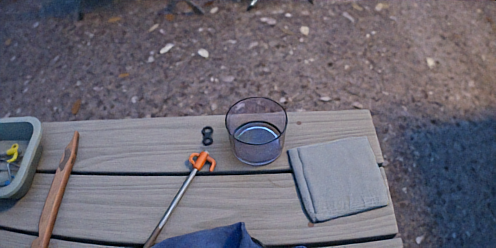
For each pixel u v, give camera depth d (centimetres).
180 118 58.0
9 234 44.0
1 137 55.9
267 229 43.9
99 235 44.3
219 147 53.4
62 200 48.3
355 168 48.1
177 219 45.7
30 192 49.4
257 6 164.6
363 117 55.3
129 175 52.3
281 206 46.0
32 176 50.3
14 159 51.3
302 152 50.9
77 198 48.5
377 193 45.0
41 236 42.3
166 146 54.2
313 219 43.8
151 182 50.0
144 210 46.9
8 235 43.9
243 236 38.1
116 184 50.0
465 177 93.3
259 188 48.2
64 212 46.9
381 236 41.9
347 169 48.1
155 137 55.6
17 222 45.5
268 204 46.4
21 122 53.1
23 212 46.8
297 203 46.1
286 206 46.0
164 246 41.5
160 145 54.5
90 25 169.0
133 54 146.6
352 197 45.1
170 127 56.8
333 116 55.9
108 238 44.0
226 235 41.6
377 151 50.6
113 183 50.1
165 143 54.7
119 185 49.9
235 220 45.2
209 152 52.9
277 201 46.6
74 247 43.0
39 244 41.5
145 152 53.7
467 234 80.6
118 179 50.6
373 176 46.9
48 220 44.2
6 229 46.1
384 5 162.2
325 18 155.0
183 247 40.2
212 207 46.7
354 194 45.4
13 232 44.4
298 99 121.0
